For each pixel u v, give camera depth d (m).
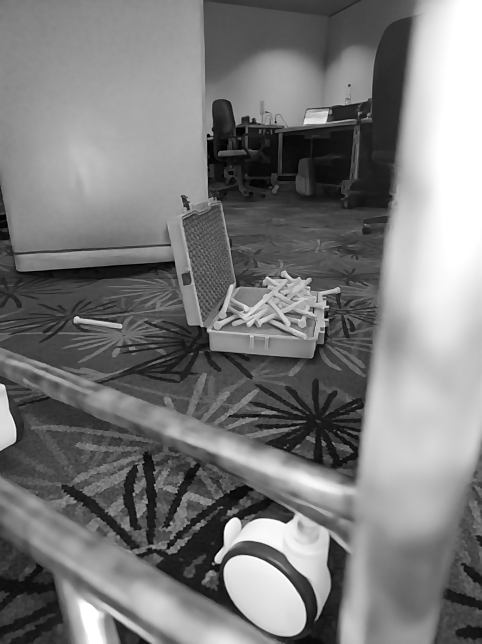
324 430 0.783
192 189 1.900
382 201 4.792
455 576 0.512
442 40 0.074
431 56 0.076
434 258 0.083
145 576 0.203
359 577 0.120
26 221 1.731
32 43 1.555
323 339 1.077
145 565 0.211
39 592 0.490
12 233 1.730
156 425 0.325
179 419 0.323
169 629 0.184
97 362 1.033
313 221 3.289
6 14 1.506
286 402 0.871
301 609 0.407
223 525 0.580
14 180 1.672
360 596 0.121
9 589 0.493
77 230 1.802
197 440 0.307
